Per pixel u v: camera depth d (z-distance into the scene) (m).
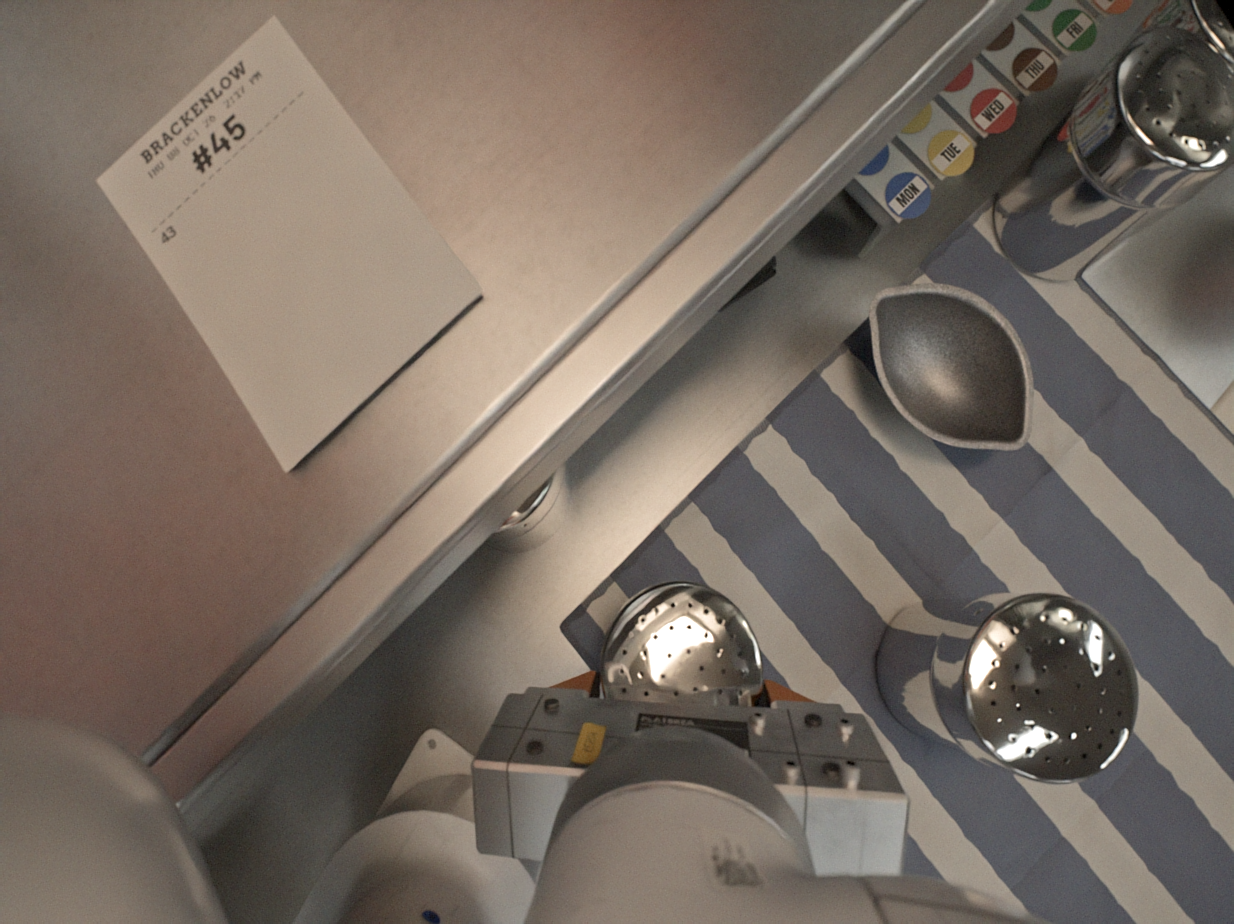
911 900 0.112
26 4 0.225
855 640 0.348
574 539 0.371
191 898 0.132
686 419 0.372
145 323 0.205
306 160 0.205
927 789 0.336
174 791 0.190
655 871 0.128
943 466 0.354
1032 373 0.354
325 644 0.190
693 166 0.193
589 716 0.233
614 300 0.192
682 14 0.198
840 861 0.189
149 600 0.195
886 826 0.184
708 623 0.264
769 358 0.371
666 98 0.196
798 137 0.192
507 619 0.370
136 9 0.219
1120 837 0.325
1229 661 0.328
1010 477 0.349
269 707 0.190
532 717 0.234
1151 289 0.353
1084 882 0.325
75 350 0.207
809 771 0.195
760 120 0.192
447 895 0.262
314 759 0.372
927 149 0.340
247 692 0.191
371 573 0.191
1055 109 0.369
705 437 0.369
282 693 0.190
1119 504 0.342
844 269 0.372
